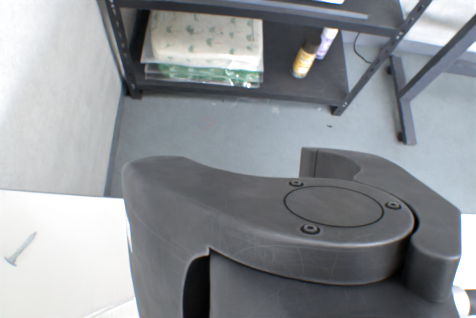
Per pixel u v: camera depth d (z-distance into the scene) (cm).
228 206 9.2
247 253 8.4
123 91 136.9
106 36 107.1
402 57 168.3
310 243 7.7
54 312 42.1
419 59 169.5
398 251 8.0
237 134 142.2
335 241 7.7
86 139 96.9
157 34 121.4
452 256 7.0
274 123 146.0
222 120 143.5
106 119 116.5
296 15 96.6
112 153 127.0
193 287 11.0
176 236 10.3
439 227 8.3
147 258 12.1
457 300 9.5
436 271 7.2
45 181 71.1
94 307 43.1
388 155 147.7
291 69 140.8
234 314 7.6
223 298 8.1
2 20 49.7
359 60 163.7
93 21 93.1
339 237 7.8
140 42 137.8
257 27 128.7
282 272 8.1
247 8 94.8
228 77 133.3
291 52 145.1
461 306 9.4
